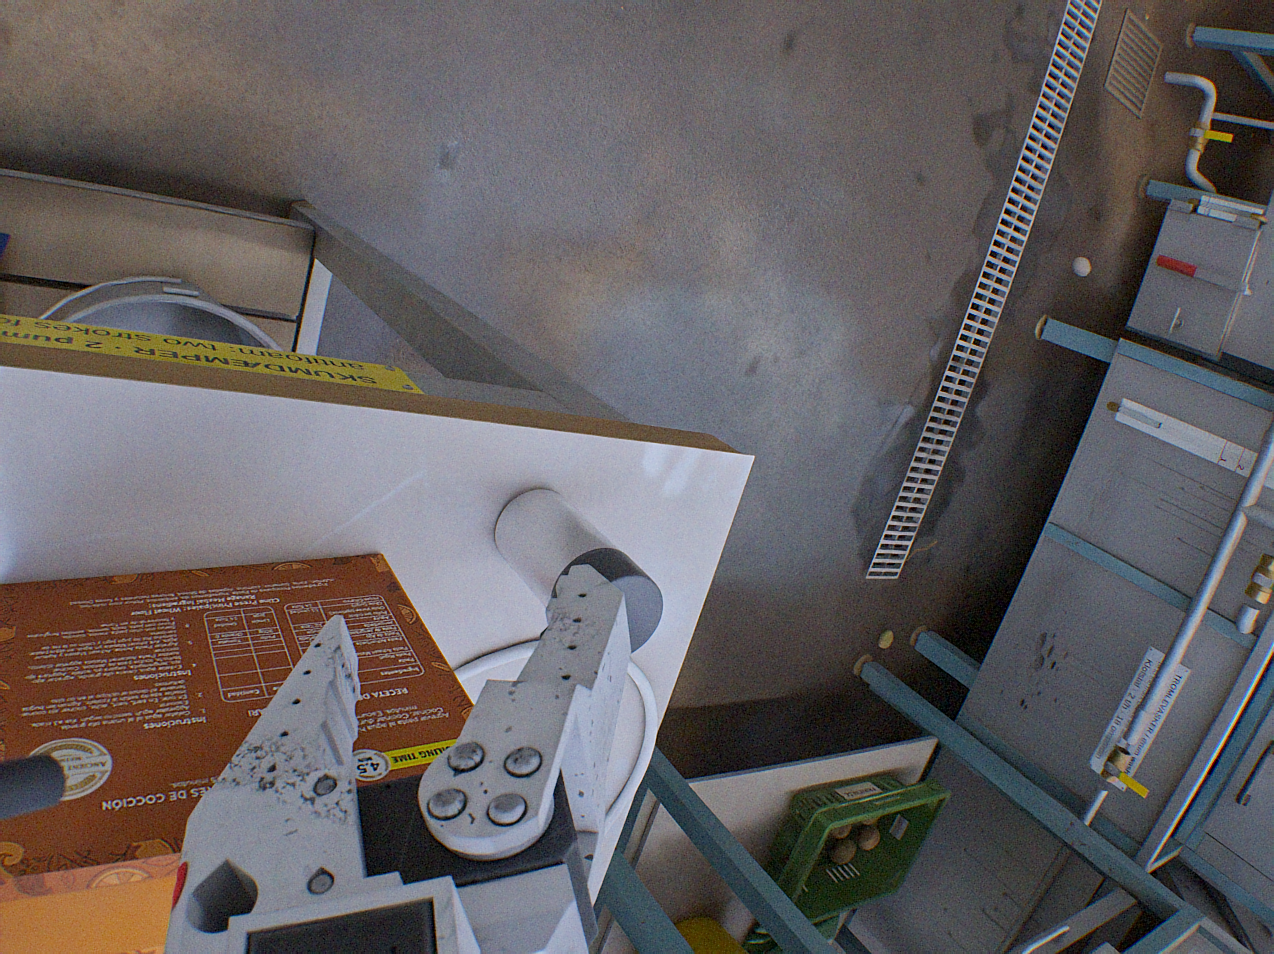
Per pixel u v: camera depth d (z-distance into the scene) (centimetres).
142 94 91.4
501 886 12.8
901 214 159.9
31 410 23.2
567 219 126.5
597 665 17.4
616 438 34.7
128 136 92.5
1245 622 144.4
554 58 115.4
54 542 25.0
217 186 100.3
